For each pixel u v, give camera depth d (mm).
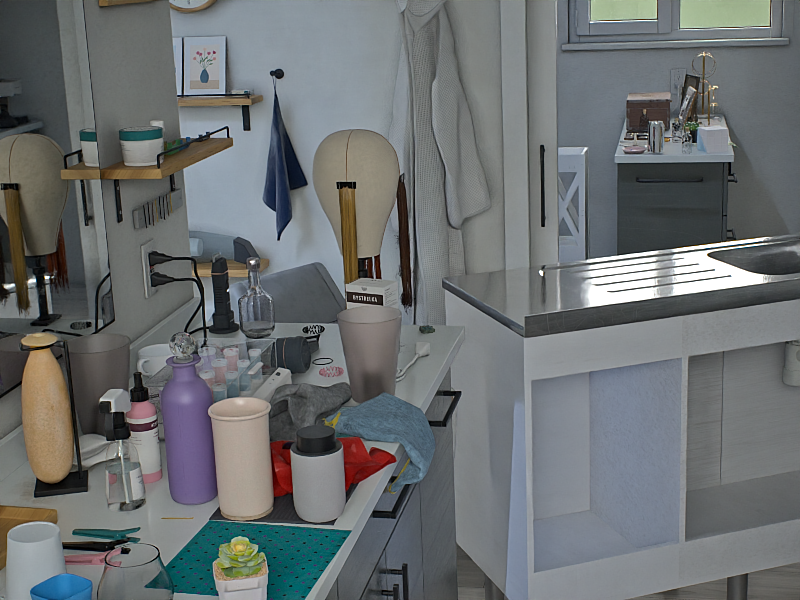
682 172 5178
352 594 2071
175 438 2034
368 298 2747
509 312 2941
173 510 2054
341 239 2923
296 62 3838
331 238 3957
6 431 2244
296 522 1987
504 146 3766
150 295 2841
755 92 6220
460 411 3267
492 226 3849
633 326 2919
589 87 6368
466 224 3863
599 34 6317
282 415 2363
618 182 5238
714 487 3653
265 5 3813
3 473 2203
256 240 4007
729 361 3586
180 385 2023
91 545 1921
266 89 3878
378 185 2848
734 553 3160
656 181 5157
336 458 1960
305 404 2355
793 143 6246
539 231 3865
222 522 1999
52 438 2099
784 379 3451
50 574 1666
